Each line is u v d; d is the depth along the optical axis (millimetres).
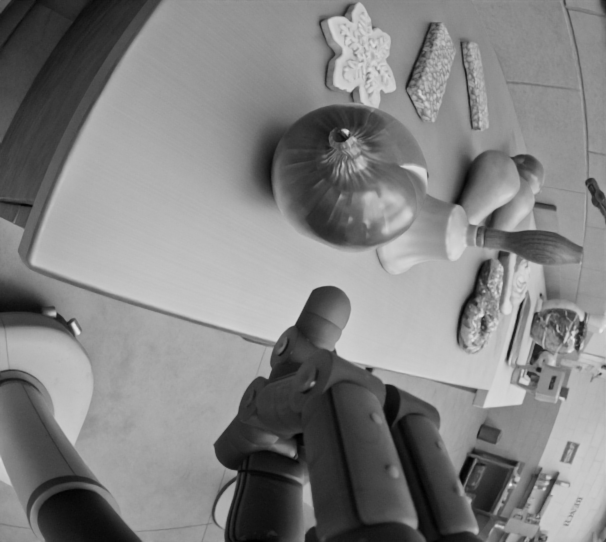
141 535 1192
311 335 99
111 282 161
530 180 560
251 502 72
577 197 857
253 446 82
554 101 579
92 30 316
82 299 967
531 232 262
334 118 186
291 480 79
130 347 1104
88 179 144
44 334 664
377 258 321
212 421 1397
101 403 1046
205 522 1444
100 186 149
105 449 1065
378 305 336
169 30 153
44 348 663
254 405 80
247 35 186
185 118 173
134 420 1142
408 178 179
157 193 171
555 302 1608
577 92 515
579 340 1270
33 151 249
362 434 52
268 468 79
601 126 556
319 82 235
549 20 396
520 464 5144
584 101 525
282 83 212
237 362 1445
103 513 376
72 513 349
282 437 83
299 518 72
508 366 1128
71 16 715
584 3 310
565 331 1290
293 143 190
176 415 1268
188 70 167
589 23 343
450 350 518
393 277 348
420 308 407
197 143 181
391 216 182
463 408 4246
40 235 133
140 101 153
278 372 96
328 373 62
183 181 180
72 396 721
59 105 242
